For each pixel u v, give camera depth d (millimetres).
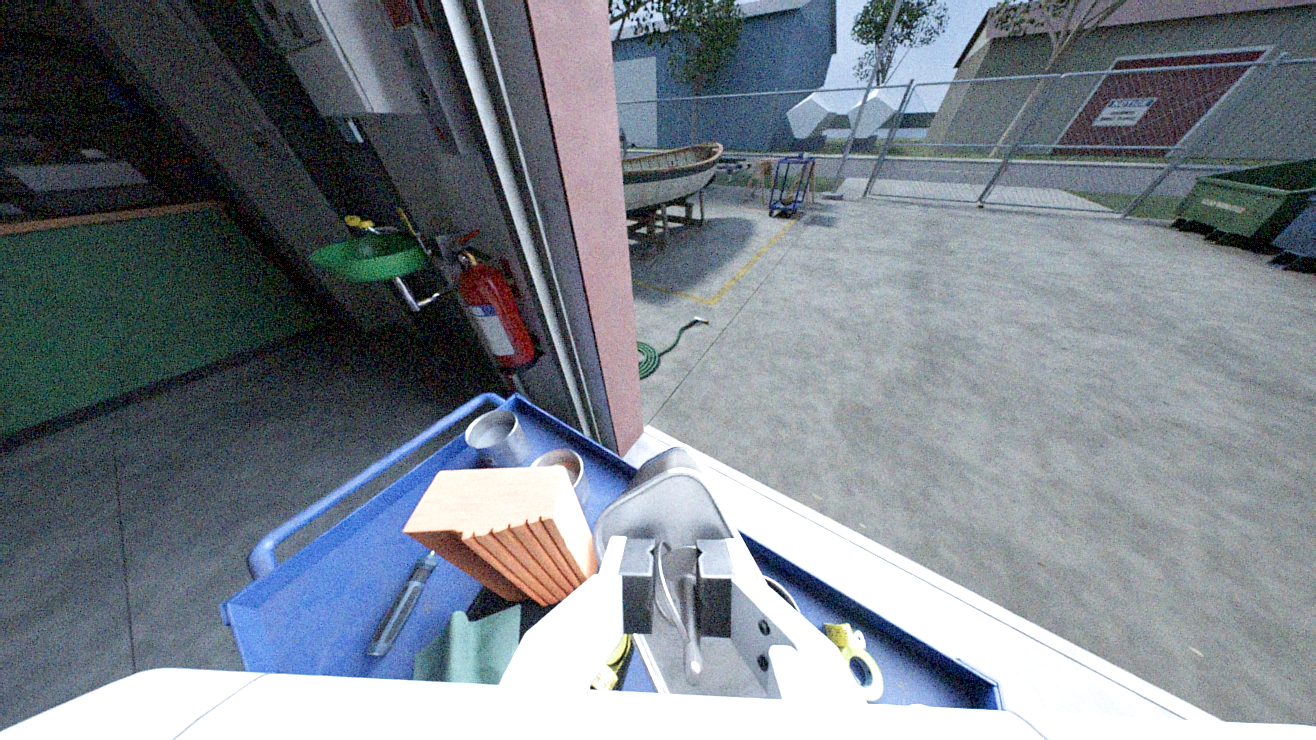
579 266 740
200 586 1024
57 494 1292
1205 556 1065
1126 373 1844
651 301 2674
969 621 932
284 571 399
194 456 1437
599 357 946
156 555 1101
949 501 1229
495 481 264
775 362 1965
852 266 3291
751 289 2851
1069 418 1568
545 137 581
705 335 2228
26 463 1416
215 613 966
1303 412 1584
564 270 794
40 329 1423
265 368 1969
